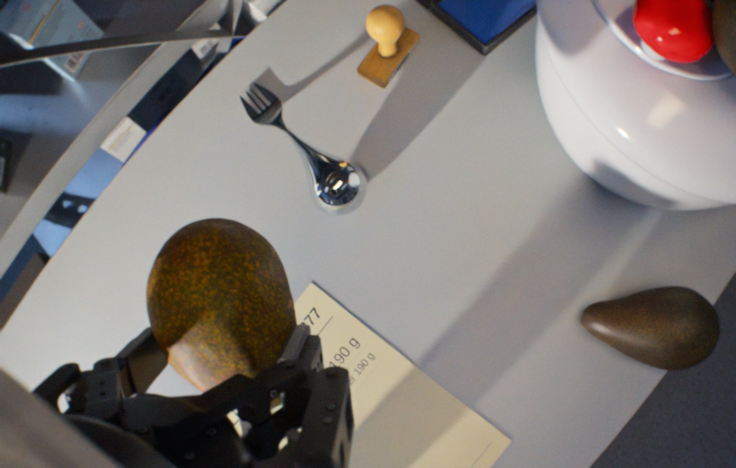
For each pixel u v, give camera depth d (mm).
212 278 214
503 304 430
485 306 430
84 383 202
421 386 424
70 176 428
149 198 454
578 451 412
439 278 434
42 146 404
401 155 449
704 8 223
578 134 340
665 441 1259
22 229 413
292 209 447
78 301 445
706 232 429
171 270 215
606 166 342
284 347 220
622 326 382
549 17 295
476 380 423
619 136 288
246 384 180
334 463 152
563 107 336
